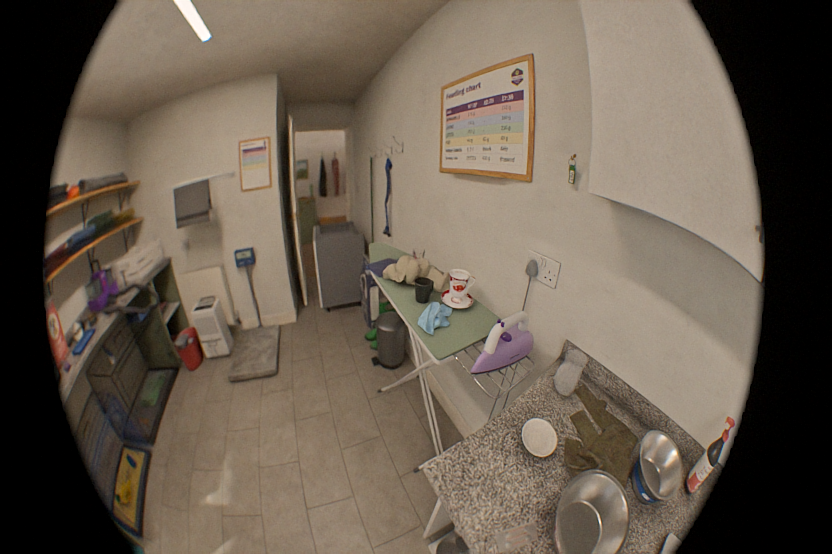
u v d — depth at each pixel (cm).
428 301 99.8
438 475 36.0
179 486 50.1
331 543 64.5
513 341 64.3
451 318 88.7
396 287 111.8
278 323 213.9
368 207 265.8
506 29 59.9
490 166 86.3
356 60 159.0
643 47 11.8
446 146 111.7
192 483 58.6
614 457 25.6
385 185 204.5
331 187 505.9
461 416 128.4
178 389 113.5
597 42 21.0
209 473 71.8
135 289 80.4
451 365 135.4
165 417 84.4
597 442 32.0
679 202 15.0
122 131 62.8
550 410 45.8
